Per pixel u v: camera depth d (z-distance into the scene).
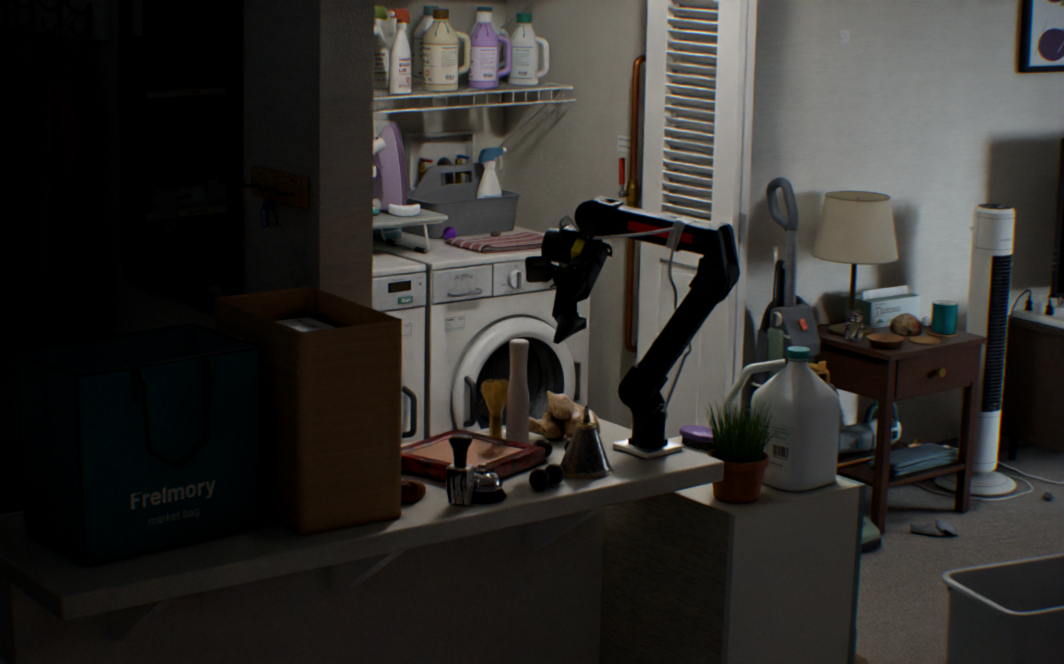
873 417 6.643
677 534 3.770
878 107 6.371
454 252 5.990
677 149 5.884
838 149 6.295
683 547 3.761
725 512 3.653
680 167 5.806
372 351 3.167
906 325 6.227
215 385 3.079
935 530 6.158
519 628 3.785
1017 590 4.373
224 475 3.123
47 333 4.187
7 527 3.159
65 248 4.160
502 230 6.353
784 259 6.241
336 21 3.412
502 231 6.355
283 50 3.503
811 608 3.813
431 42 6.158
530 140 6.682
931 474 6.224
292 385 3.126
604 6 6.288
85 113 4.195
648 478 3.512
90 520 2.975
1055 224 6.744
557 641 3.851
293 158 3.518
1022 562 4.365
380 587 3.567
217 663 3.386
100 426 2.955
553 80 6.543
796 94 6.136
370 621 3.568
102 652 3.244
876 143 6.397
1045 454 7.040
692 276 5.809
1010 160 6.829
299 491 3.147
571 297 3.523
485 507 3.325
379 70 6.271
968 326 6.533
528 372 6.480
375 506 3.229
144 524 3.041
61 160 4.104
